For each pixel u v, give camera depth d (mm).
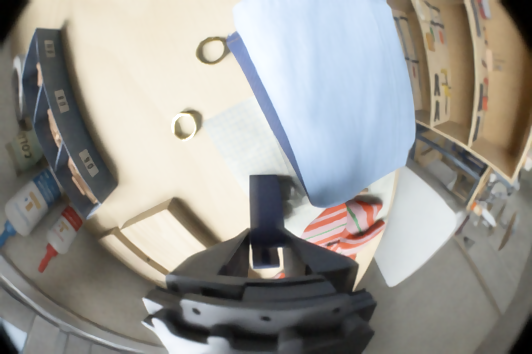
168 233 136
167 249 154
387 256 580
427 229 364
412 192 478
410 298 850
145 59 62
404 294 944
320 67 60
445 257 836
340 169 90
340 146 83
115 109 76
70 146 54
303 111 71
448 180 595
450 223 248
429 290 734
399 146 89
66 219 94
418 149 747
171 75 75
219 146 111
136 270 209
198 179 125
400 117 75
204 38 64
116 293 172
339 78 64
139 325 171
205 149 111
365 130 82
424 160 766
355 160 91
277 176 129
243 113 99
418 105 691
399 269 469
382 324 827
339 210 158
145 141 99
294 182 134
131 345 101
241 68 73
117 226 155
